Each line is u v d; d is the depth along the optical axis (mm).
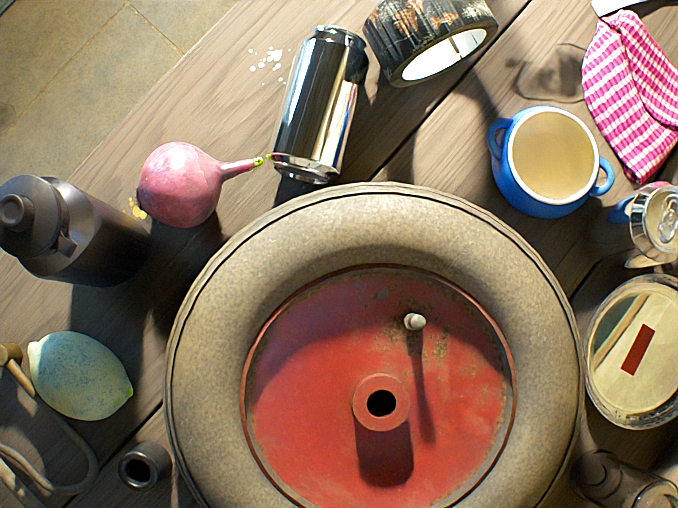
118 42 1537
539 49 627
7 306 566
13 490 718
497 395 505
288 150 536
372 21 547
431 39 515
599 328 570
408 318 511
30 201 388
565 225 591
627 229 485
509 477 464
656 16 640
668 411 544
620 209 506
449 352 515
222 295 493
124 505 529
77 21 1549
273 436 496
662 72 607
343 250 502
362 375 510
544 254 585
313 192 535
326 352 515
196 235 585
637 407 553
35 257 391
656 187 478
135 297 572
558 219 592
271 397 504
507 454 474
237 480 460
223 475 461
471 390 507
